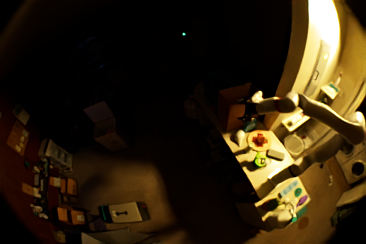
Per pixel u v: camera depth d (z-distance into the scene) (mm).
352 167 567
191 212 1263
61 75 2699
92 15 1468
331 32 289
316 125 1407
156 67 3605
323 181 953
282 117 869
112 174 1766
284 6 940
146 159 1924
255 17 1705
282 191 636
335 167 976
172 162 1840
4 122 570
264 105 480
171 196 1462
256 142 906
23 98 1164
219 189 1444
